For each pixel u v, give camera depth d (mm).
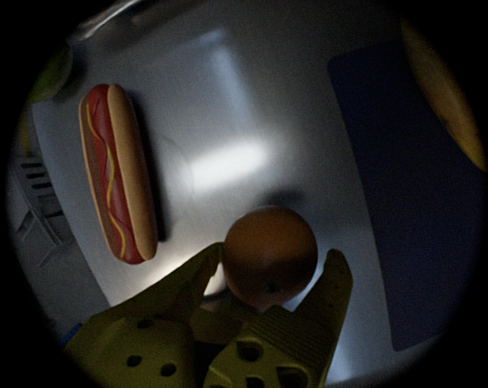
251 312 182
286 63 152
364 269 174
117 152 146
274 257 83
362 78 145
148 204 163
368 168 156
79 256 1291
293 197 169
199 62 158
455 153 146
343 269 84
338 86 148
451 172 149
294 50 149
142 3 151
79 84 171
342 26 142
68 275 1337
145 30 157
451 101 114
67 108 177
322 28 144
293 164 165
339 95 149
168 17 153
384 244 165
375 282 175
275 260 83
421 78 123
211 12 150
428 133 146
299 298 185
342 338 188
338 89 148
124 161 148
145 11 154
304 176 165
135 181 153
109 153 147
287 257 84
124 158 148
